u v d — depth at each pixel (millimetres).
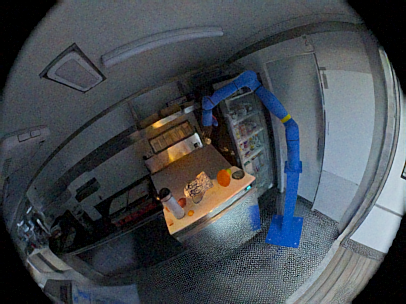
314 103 808
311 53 563
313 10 180
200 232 866
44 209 753
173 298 865
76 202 1121
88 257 911
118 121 1195
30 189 640
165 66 933
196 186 936
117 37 297
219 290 881
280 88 1061
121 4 137
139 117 1283
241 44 943
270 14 373
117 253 1090
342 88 418
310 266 668
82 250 811
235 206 938
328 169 782
